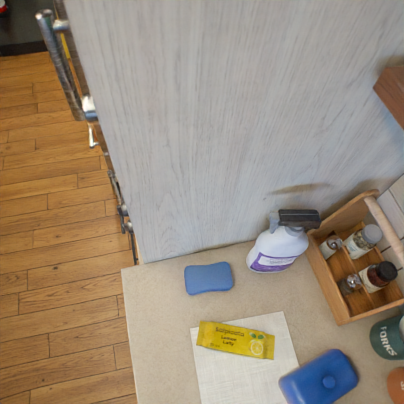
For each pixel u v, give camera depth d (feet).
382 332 2.110
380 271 2.161
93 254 5.451
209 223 2.080
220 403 1.985
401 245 1.868
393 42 1.078
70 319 4.876
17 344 4.620
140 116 1.101
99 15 0.771
